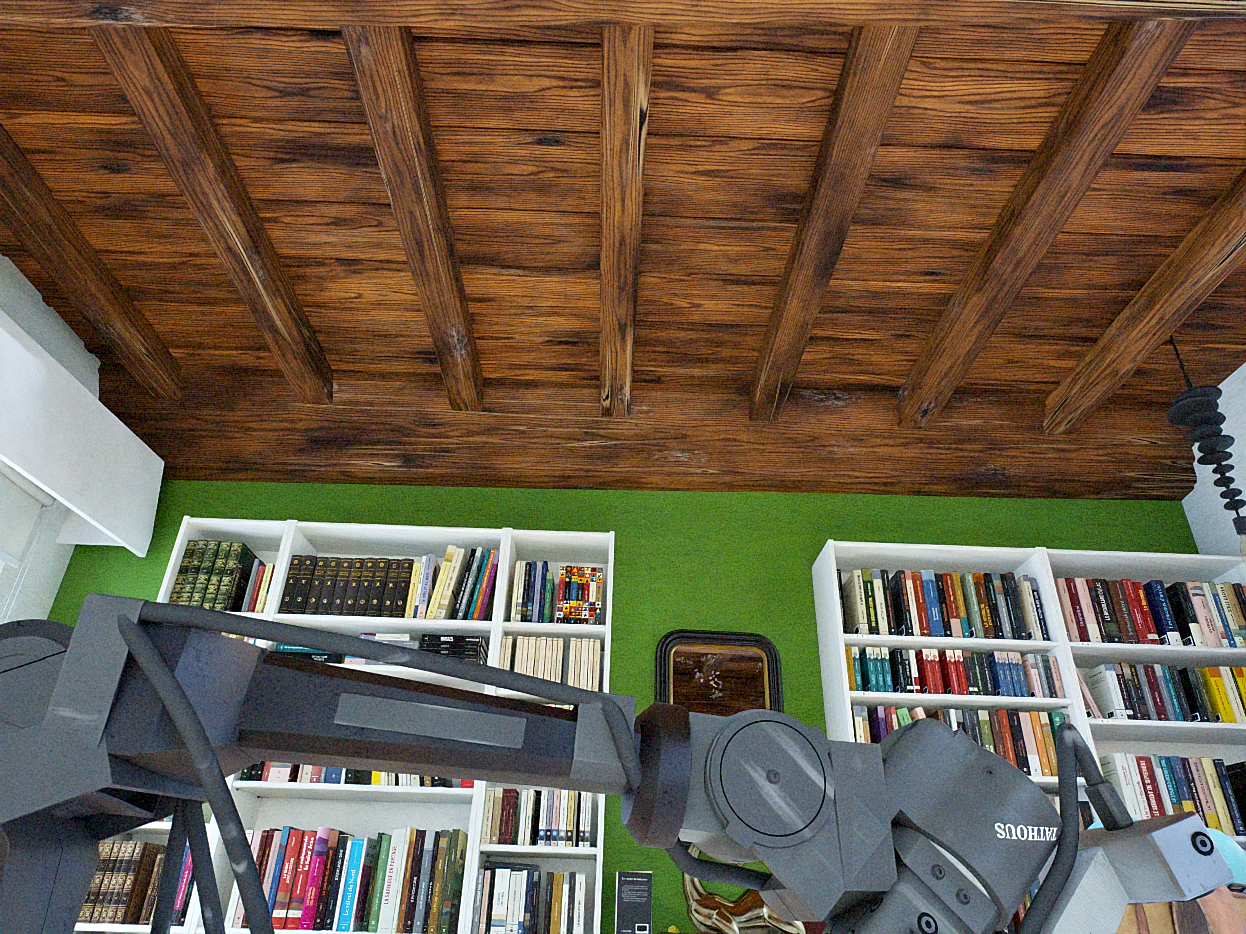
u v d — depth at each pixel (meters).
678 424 3.395
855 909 0.326
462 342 2.981
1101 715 2.879
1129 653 2.933
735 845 0.313
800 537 3.358
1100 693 2.890
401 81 2.059
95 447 2.869
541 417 3.388
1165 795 2.661
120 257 2.808
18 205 2.459
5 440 2.443
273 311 2.858
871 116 2.112
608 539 3.059
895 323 3.019
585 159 2.409
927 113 2.242
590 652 2.838
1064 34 2.034
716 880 0.330
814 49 2.088
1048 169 2.258
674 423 3.395
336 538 3.122
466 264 2.802
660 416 3.396
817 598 3.179
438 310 2.831
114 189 2.560
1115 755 2.724
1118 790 2.694
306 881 2.483
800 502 3.437
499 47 2.092
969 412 3.403
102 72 2.202
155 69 2.044
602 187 2.339
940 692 2.814
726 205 2.547
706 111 2.256
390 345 3.220
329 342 3.215
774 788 0.316
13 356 2.517
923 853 0.322
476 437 3.369
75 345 3.212
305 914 2.430
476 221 2.633
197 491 3.387
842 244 2.518
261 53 2.140
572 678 2.790
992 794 0.328
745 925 2.497
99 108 2.301
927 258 2.721
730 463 3.372
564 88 2.206
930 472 3.380
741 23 1.633
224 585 2.935
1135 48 1.927
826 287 2.690
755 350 3.181
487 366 3.303
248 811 2.710
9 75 2.217
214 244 2.580
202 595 2.910
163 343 3.228
